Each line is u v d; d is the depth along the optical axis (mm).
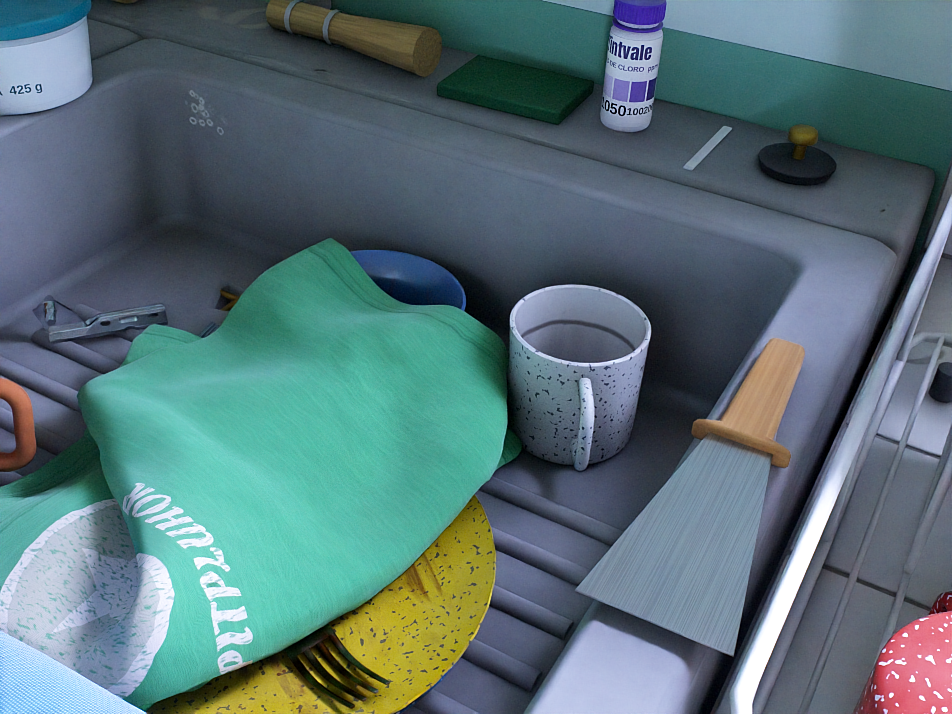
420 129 713
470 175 693
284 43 828
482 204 700
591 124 730
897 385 606
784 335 537
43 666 355
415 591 540
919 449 564
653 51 688
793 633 434
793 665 448
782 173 666
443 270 717
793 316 551
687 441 666
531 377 612
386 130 714
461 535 558
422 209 729
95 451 628
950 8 648
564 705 358
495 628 545
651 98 711
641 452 657
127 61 788
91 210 782
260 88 758
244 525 503
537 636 541
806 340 534
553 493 625
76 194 764
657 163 686
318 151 750
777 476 455
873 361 625
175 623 449
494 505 615
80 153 755
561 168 675
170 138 814
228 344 669
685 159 692
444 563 548
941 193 700
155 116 801
